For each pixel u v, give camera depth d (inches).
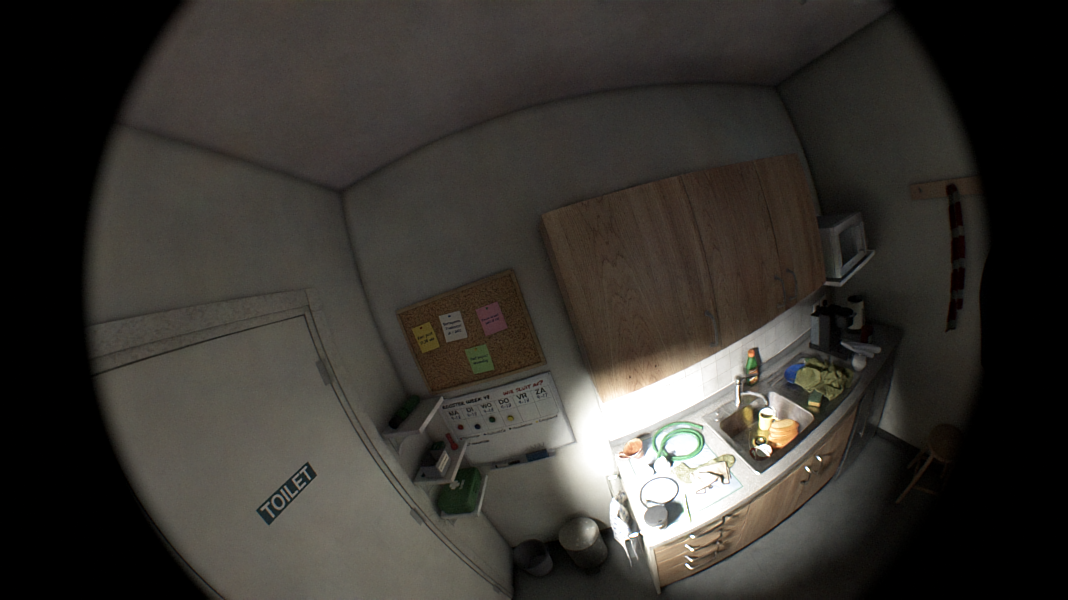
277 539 8.40
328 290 32.62
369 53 16.35
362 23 12.38
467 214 41.43
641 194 28.96
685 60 30.72
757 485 21.56
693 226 29.32
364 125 27.18
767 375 41.89
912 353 16.43
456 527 36.00
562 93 37.50
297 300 25.34
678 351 30.76
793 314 43.29
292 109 16.84
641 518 26.36
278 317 21.65
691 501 25.39
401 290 42.45
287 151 22.21
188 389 7.60
